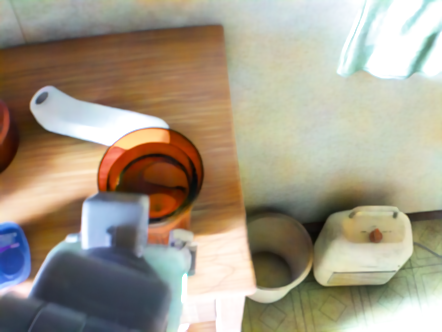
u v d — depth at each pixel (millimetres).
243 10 637
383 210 1208
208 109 606
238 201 583
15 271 485
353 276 1329
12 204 518
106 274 151
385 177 1223
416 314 1458
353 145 1049
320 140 1003
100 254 174
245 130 912
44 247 515
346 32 724
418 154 1144
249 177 1083
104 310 140
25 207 521
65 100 537
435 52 652
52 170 540
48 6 534
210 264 556
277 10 652
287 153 1024
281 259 1407
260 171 1069
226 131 604
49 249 516
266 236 1323
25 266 491
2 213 512
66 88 570
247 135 929
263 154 1007
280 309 1373
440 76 875
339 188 1229
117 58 597
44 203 528
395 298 1457
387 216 1246
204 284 548
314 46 739
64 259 147
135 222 195
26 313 101
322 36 721
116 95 583
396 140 1064
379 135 1031
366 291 1443
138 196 207
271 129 929
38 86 562
